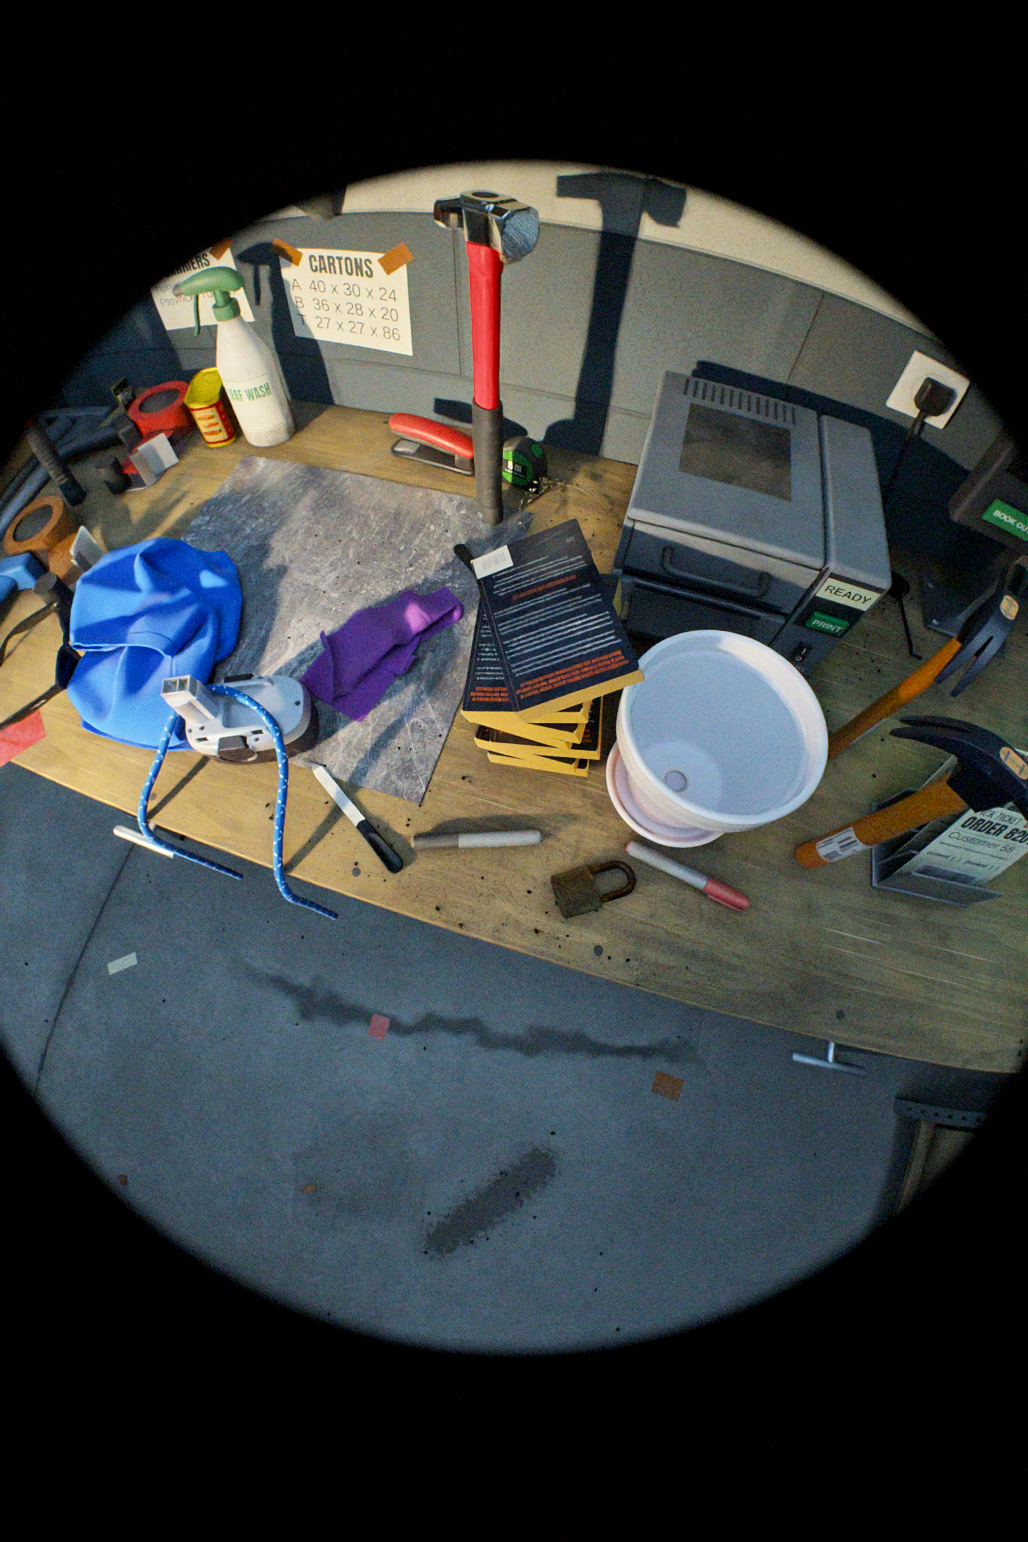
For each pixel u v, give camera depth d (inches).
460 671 24.24
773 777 18.39
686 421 21.12
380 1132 43.23
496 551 19.43
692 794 21.61
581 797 22.04
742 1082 45.56
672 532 19.10
